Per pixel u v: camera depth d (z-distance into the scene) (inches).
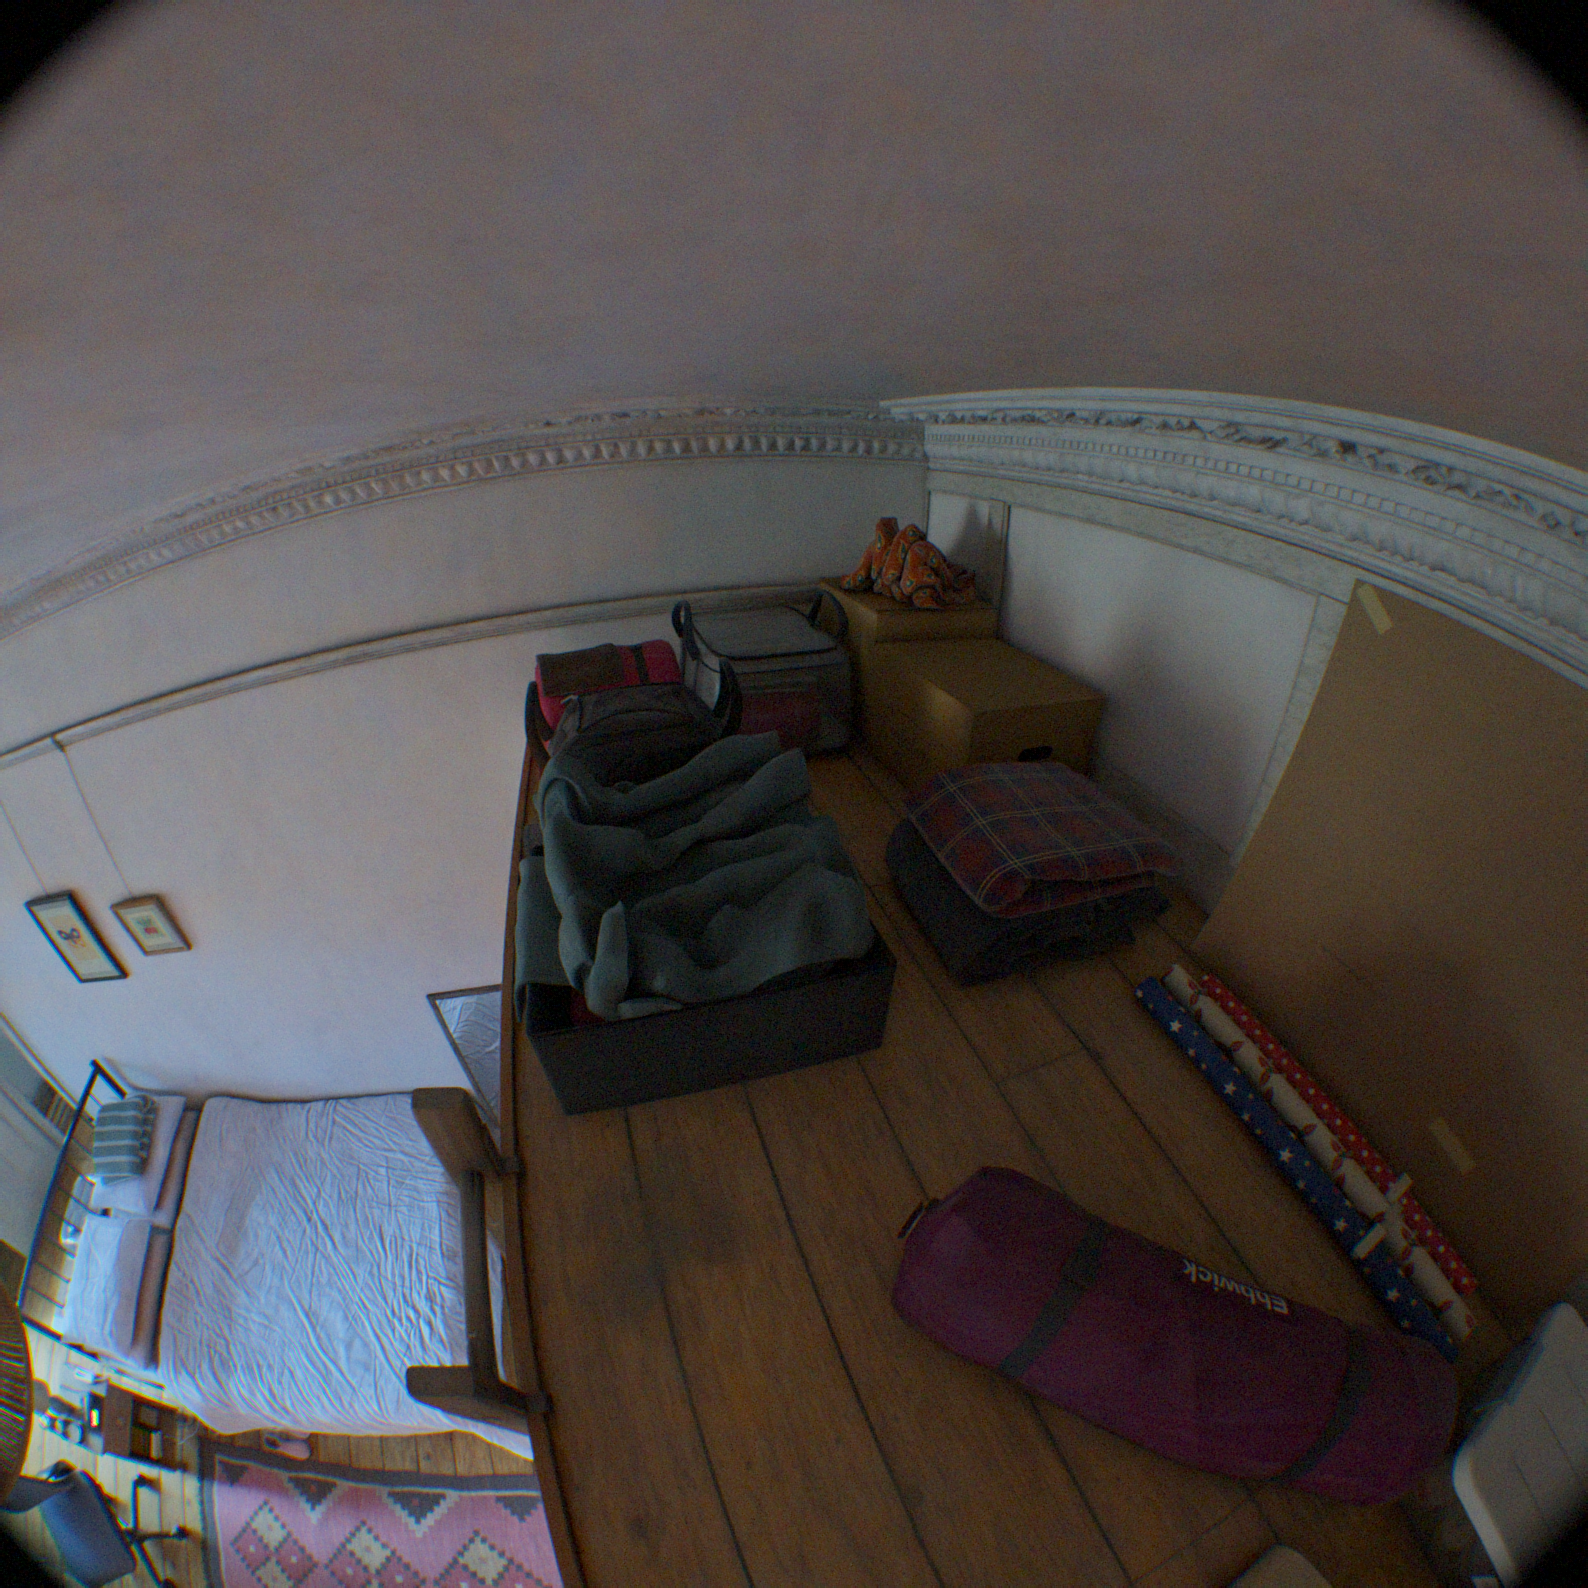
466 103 3.37
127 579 38.09
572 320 15.50
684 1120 25.94
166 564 39.66
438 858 68.74
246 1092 77.26
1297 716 28.24
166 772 50.15
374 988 75.19
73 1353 33.37
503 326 14.70
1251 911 30.24
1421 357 6.51
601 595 59.61
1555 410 4.43
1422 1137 17.76
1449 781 18.62
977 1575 9.03
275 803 57.76
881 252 10.39
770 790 29.84
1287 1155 20.37
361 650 52.96
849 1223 21.76
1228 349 12.16
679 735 37.88
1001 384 29.10
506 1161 22.61
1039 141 4.69
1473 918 17.19
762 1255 20.56
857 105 4.44
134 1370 31.69
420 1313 57.28
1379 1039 21.44
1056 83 3.26
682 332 19.13
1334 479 20.97
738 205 7.90
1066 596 47.07
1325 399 13.25
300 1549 27.30
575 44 2.77
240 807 56.16
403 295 9.64
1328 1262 16.20
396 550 50.05
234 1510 27.45
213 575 43.13
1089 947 33.33
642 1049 24.56
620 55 3.12
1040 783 37.42
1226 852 35.51
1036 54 2.80
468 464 46.56
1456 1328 9.95
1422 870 20.07
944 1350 16.88
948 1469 12.80
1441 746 18.94
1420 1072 18.78
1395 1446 5.92
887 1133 25.44
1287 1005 27.30
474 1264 17.80
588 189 6.58
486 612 56.56
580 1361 16.16
